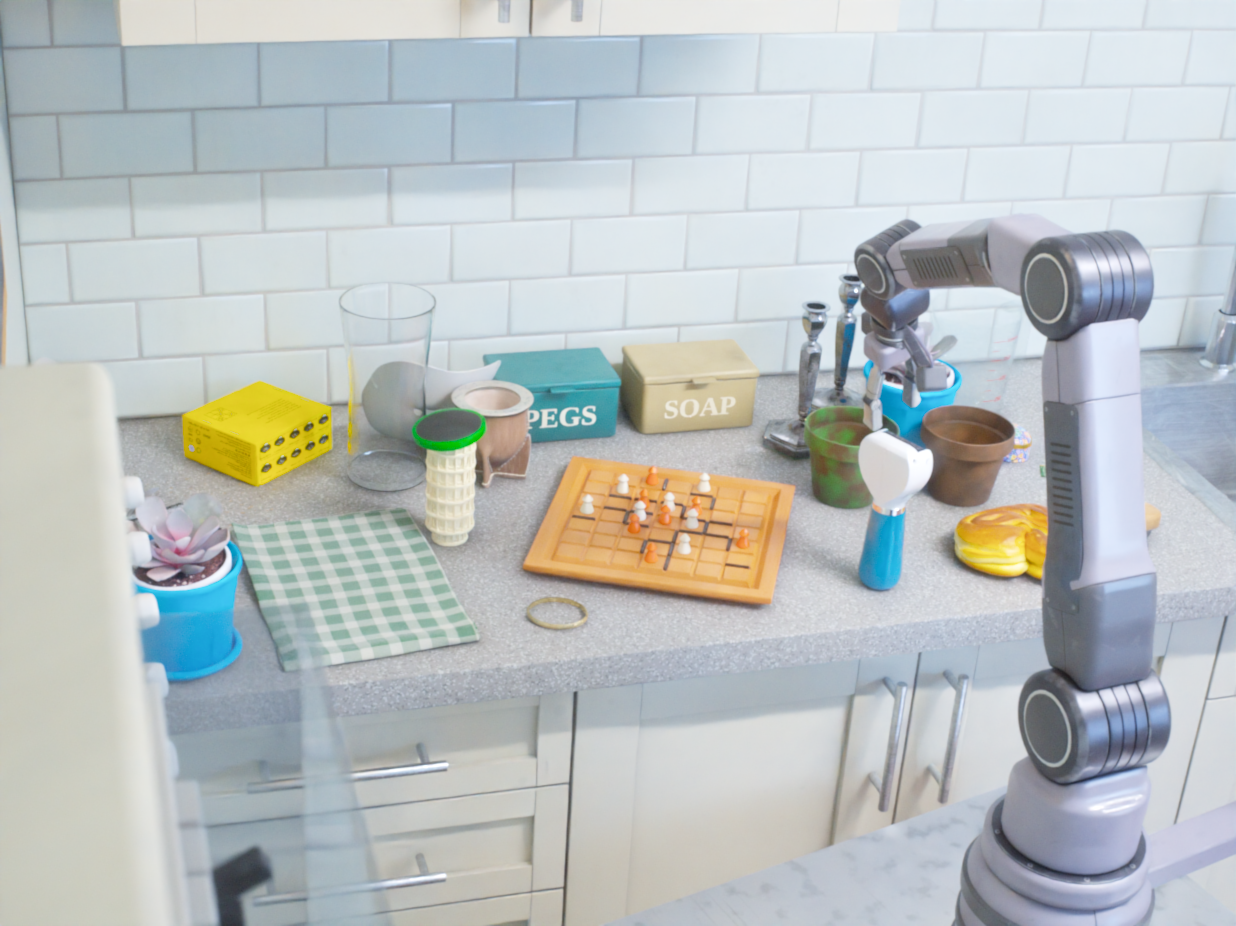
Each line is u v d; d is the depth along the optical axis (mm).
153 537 1748
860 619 1958
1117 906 1553
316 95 2151
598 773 1988
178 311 2224
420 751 1892
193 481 2144
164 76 2091
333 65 2141
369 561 1995
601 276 2361
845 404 2389
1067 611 1486
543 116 2240
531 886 2036
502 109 2221
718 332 2443
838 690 2027
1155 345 2651
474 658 1850
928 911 1825
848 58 2315
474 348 2356
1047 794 1527
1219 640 2161
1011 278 1512
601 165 2290
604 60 2229
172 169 2144
